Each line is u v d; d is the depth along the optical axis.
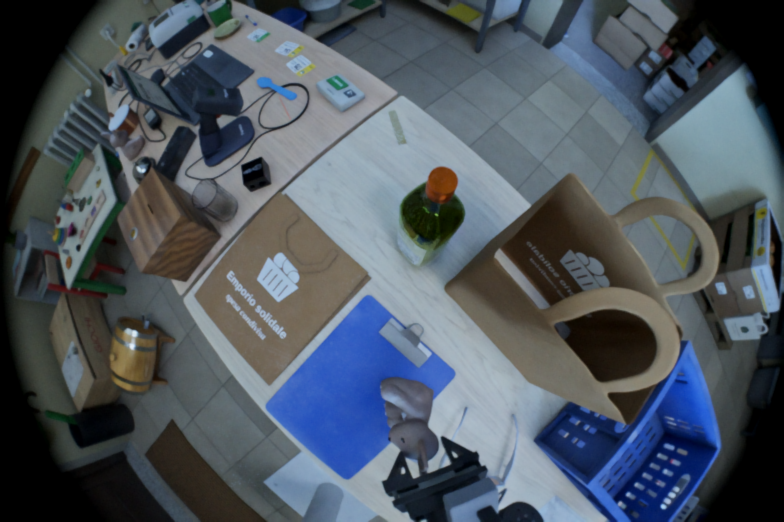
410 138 0.615
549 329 0.262
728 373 1.197
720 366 1.214
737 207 1.037
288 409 0.510
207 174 0.600
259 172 0.554
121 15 0.606
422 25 1.641
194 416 1.183
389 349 0.535
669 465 0.382
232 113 0.513
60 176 0.890
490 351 0.538
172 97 0.640
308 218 0.573
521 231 0.467
